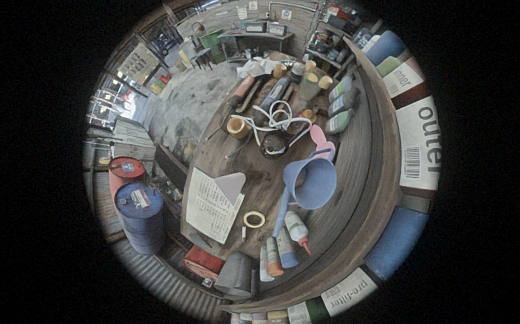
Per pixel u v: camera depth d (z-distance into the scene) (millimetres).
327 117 404
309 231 258
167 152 1018
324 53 417
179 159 1242
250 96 377
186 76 1456
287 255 170
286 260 150
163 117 1338
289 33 634
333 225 178
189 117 1313
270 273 132
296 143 391
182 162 1235
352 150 252
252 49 1282
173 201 868
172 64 1663
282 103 374
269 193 372
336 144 390
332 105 362
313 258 136
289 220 293
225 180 215
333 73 782
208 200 357
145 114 1395
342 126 276
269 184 376
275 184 376
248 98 376
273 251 239
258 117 344
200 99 1346
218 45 945
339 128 291
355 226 104
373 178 122
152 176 1078
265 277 130
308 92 418
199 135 1282
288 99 412
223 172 380
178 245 538
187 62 1419
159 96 1435
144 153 801
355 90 192
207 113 1312
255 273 251
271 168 382
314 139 388
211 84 1379
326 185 229
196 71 1459
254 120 352
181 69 1390
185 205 360
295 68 325
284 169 367
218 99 1335
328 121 370
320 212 278
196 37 760
